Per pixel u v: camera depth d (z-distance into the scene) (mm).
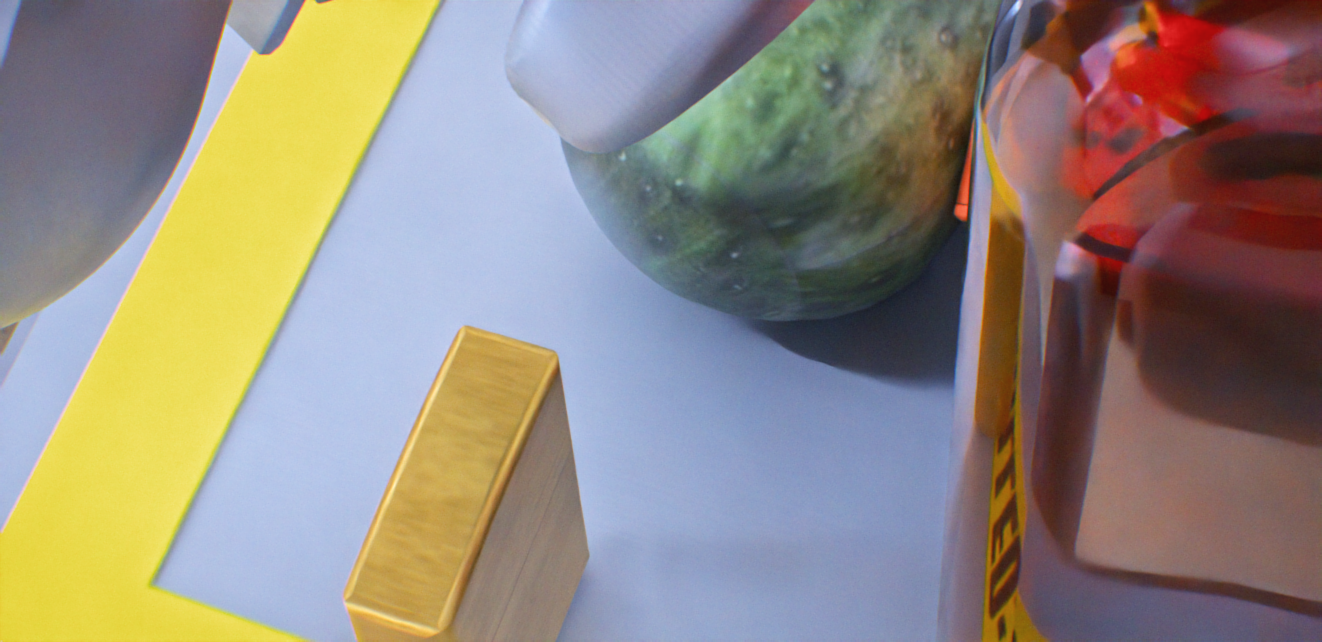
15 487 441
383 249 456
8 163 202
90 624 430
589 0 346
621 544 433
